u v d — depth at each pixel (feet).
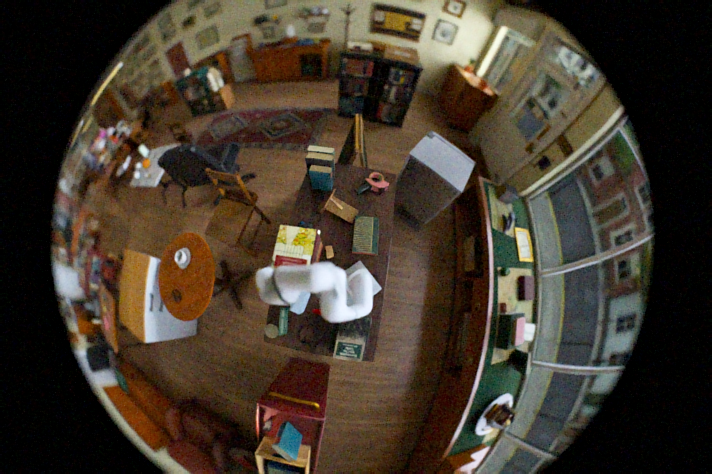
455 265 6.094
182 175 3.704
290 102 8.246
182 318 2.643
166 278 2.837
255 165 6.706
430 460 2.397
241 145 7.016
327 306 1.666
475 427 2.344
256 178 6.513
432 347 5.148
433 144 4.091
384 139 7.658
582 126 1.407
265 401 2.020
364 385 4.632
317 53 7.035
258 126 7.466
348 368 4.795
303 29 5.914
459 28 4.141
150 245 5.141
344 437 3.829
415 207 5.378
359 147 3.860
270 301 1.744
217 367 4.223
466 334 4.662
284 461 1.168
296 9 4.242
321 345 2.830
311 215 3.537
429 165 3.824
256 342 4.764
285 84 9.020
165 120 8.023
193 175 3.938
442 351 5.110
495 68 5.070
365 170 3.974
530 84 2.997
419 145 4.010
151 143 7.132
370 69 5.240
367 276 2.346
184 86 5.172
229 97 7.477
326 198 3.387
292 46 6.431
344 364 4.829
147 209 5.619
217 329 4.691
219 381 4.039
